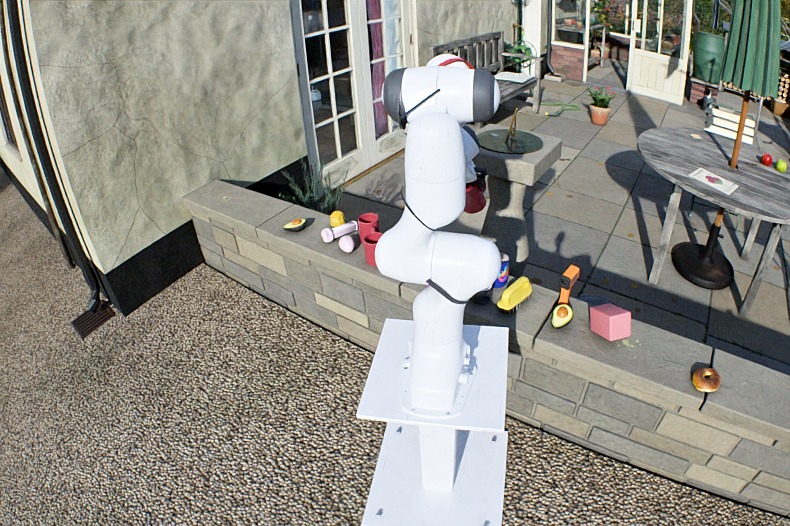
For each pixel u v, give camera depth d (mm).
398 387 1105
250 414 1737
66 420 1626
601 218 3050
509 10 4920
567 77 6474
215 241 2416
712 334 2082
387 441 1623
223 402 1783
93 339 2082
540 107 5171
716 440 1195
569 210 3146
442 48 3830
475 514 1365
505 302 1465
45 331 2124
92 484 1380
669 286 2422
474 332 1249
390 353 1199
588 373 1381
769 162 2123
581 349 1349
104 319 2216
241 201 2242
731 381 1170
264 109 2658
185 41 2017
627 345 1345
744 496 1223
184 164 2308
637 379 1244
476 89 770
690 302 2297
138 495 1379
